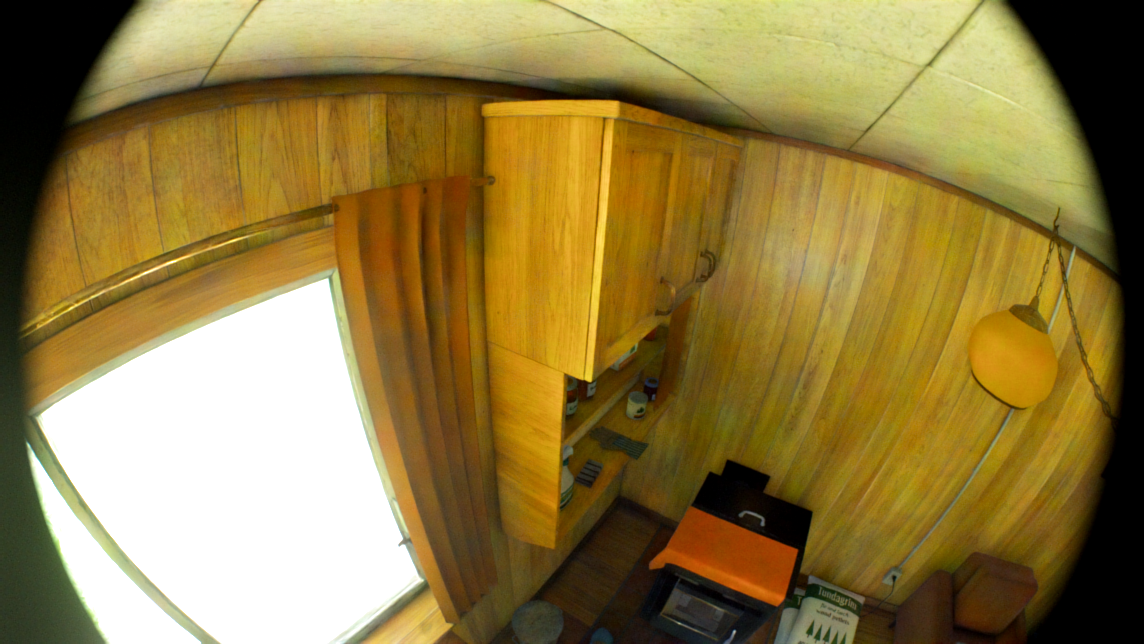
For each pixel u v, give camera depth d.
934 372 1.292
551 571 2.063
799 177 1.385
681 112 1.186
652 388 1.960
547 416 1.008
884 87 0.297
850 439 1.625
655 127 0.772
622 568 2.215
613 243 0.772
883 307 1.361
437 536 0.955
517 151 0.764
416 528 0.867
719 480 1.830
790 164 1.385
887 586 1.688
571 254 0.789
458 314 0.799
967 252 1.061
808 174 1.359
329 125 0.515
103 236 0.266
